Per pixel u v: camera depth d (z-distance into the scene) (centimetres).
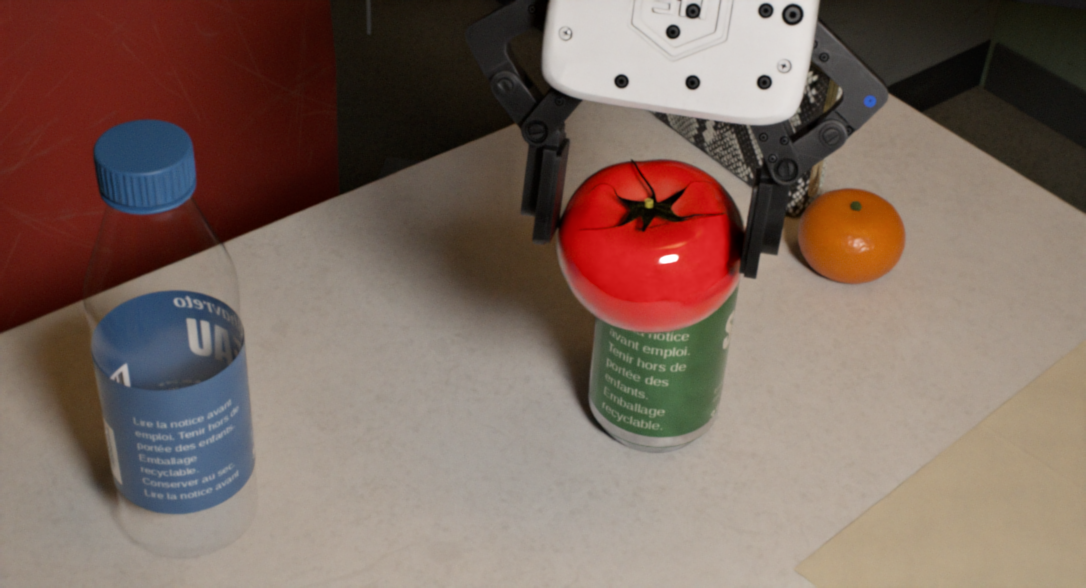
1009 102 244.4
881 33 223.6
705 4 61.3
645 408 80.1
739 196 99.7
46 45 118.0
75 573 75.6
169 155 64.6
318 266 92.9
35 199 121.8
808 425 85.0
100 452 81.3
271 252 93.6
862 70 63.5
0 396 84.0
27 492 79.1
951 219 98.9
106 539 77.2
